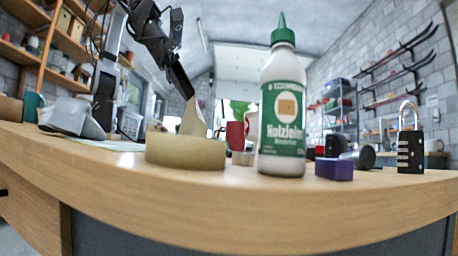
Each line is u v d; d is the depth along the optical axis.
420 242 0.135
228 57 4.843
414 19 1.350
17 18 0.838
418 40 1.261
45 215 0.128
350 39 2.912
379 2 1.988
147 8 0.347
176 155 0.148
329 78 3.817
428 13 1.116
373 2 2.132
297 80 0.168
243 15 3.321
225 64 5.291
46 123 0.177
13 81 0.919
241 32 3.880
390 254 0.137
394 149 1.600
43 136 0.153
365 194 0.105
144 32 0.353
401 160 0.188
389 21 1.822
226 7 3.152
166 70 0.368
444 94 1.000
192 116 0.396
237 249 0.103
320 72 4.301
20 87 0.989
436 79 1.102
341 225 0.103
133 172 0.109
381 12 1.973
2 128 0.115
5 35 0.611
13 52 0.741
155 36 0.326
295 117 0.162
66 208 0.140
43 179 0.108
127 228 0.105
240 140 0.572
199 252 0.144
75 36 1.428
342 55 3.235
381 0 1.935
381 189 0.105
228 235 0.104
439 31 0.998
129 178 0.108
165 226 0.105
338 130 3.309
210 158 0.162
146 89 4.218
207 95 5.861
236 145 0.567
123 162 0.126
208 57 5.150
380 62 1.952
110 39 0.470
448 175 0.119
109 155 0.146
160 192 0.107
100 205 0.106
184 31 3.617
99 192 0.107
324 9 2.711
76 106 0.228
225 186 0.108
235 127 0.573
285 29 0.185
